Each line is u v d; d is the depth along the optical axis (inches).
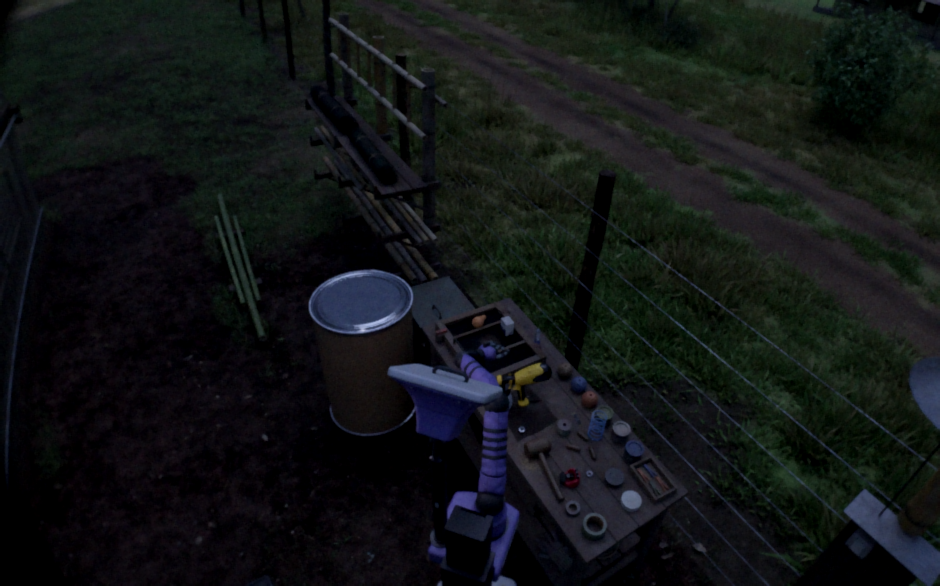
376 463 124.07
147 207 200.33
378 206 192.65
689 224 249.99
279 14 512.24
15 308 143.38
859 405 153.36
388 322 115.11
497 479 77.13
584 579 99.55
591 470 94.92
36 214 174.50
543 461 93.34
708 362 167.94
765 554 115.05
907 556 56.34
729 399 156.10
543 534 105.84
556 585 97.92
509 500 111.84
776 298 206.36
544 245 212.69
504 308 126.19
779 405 157.88
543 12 636.63
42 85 302.56
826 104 392.03
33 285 149.41
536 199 242.65
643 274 199.56
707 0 1040.51
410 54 433.90
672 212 251.21
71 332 140.75
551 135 311.98
